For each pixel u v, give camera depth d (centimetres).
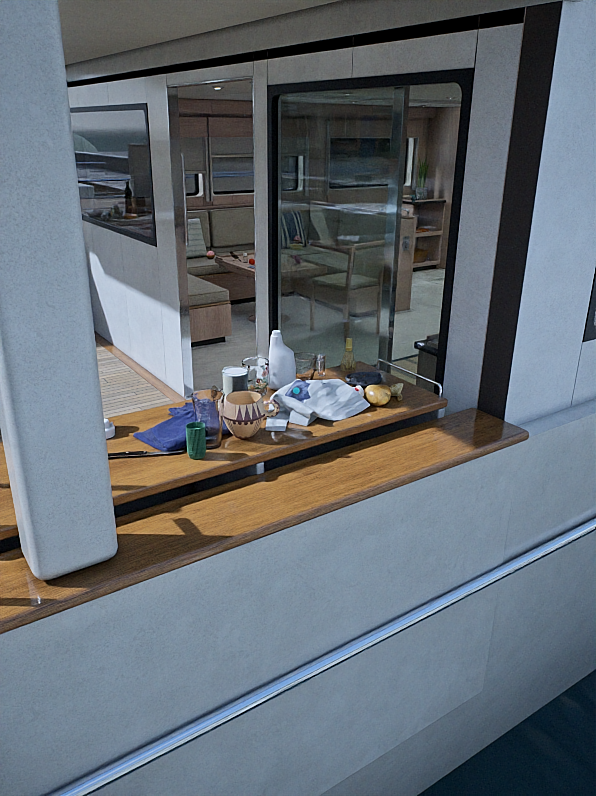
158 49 365.4
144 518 157.5
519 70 183.7
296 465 182.9
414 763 256.6
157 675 154.1
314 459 186.3
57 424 123.9
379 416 199.7
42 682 136.9
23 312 114.1
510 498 215.9
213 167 910.1
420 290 734.0
